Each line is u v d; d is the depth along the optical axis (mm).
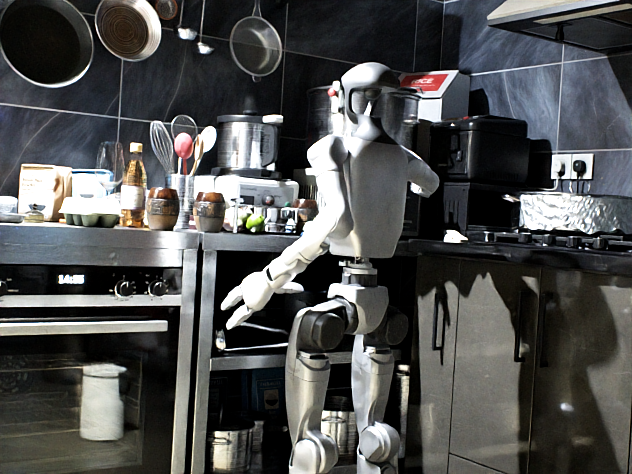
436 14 3549
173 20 2904
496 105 3311
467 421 2550
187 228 2665
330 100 2874
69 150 2729
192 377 2383
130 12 2750
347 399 2935
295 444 2169
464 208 2899
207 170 3002
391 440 2278
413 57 3492
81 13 2621
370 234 2164
